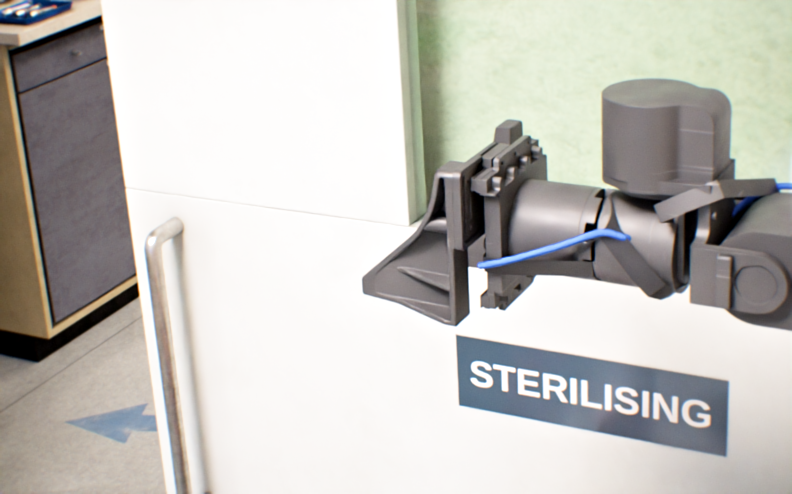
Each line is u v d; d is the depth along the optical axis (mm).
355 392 1350
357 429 1365
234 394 1421
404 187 1243
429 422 1323
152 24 1302
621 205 859
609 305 1193
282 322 1359
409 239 901
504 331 1250
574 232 865
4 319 3877
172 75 1313
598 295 1195
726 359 1162
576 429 1253
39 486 3297
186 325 1416
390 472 1366
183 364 1437
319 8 1217
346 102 1238
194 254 1378
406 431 1339
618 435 1234
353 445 1375
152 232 1344
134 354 3893
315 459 1403
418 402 1320
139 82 1333
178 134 1335
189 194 1355
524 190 889
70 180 3821
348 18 1207
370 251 1284
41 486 3297
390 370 1322
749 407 1168
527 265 876
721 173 834
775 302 805
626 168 832
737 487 1200
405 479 1361
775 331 1134
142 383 3735
